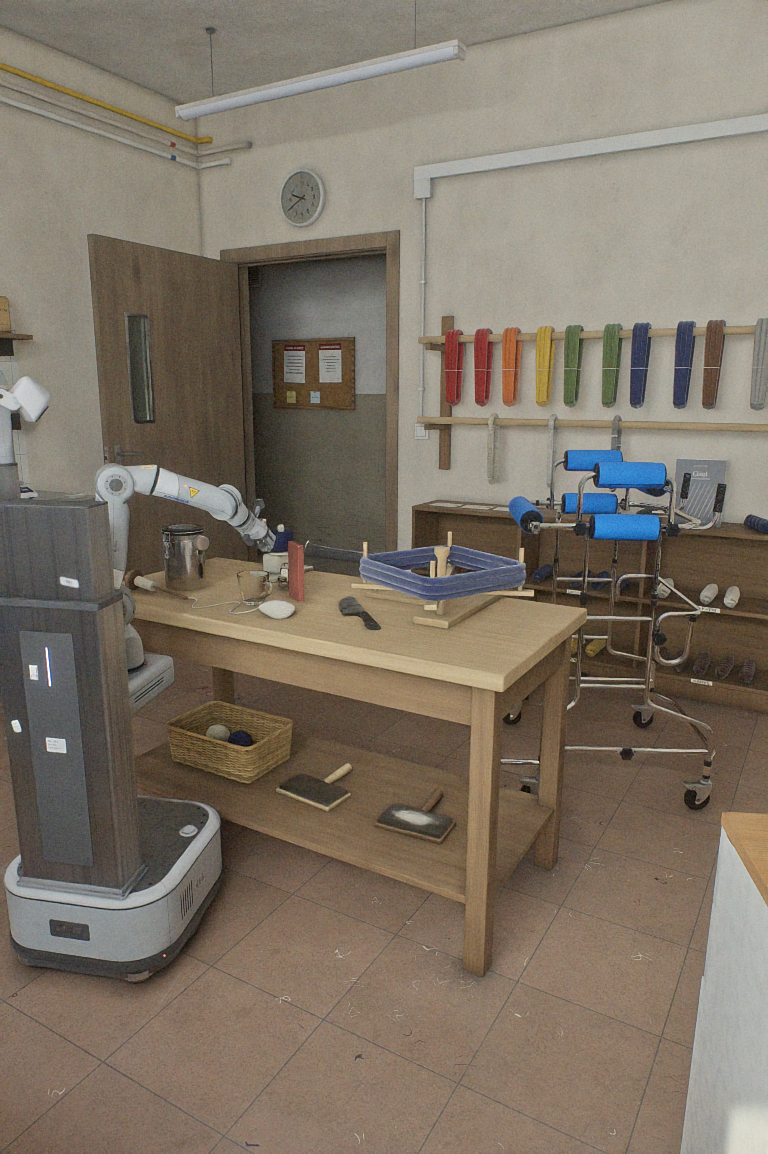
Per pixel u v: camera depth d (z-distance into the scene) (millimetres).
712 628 3763
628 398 3761
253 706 3494
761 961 945
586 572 2525
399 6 3413
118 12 3470
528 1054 1656
